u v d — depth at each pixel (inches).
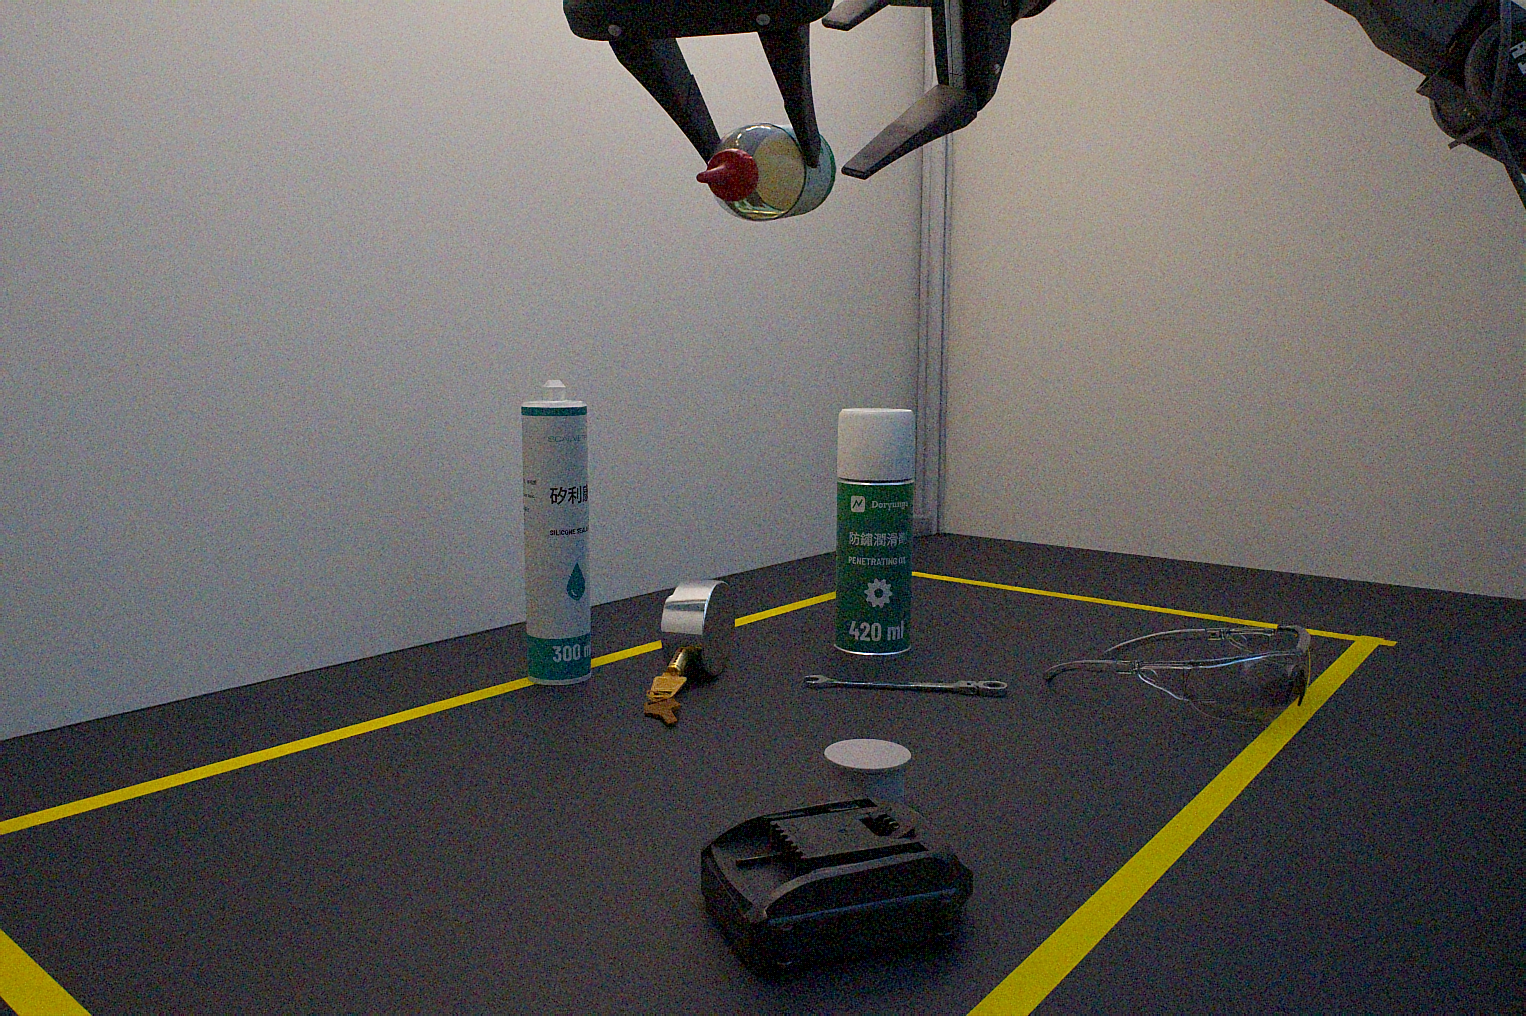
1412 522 48.42
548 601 33.47
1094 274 55.97
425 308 37.18
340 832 23.40
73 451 29.24
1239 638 39.75
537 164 40.22
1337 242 49.10
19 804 24.53
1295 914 20.12
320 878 21.33
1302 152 49.58
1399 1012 17.04
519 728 29.98
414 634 37.96
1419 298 47.38
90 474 29.61
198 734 29.22
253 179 32.32
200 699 32.14
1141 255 54.44
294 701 32.07
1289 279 50.47
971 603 45.15
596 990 17.69
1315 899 20.67
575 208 41.77
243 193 32.13
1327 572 50.74
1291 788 26.01
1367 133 47.92
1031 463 59.07
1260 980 17.98
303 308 33.87
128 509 30.45
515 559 41.04
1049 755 28.18
